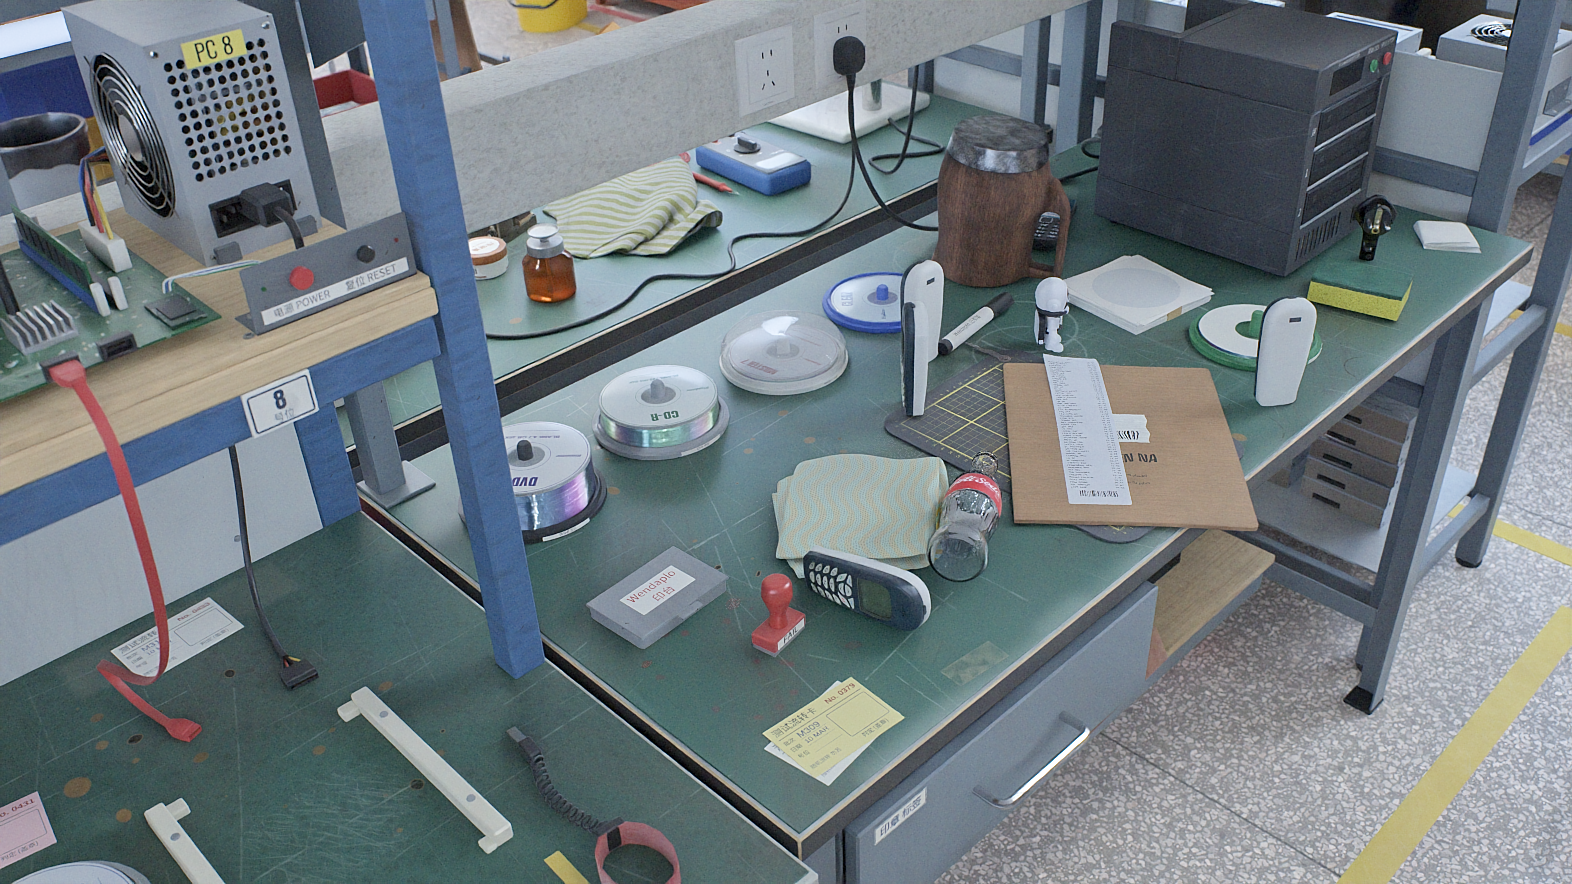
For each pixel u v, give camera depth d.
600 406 1.364
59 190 3.183
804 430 1.372
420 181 0.850
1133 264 1.624
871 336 1.528
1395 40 1.569
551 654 1.124
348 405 1.258
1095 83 2.029
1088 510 1.231
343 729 1.044
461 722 1.046
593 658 1.101
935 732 1.023
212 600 1.179
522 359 1.575
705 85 1.456
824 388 1.438
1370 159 1.647
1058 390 1.404
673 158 2.076
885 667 1.080
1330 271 1.548
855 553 1.180
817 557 1.134
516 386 1.560
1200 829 1.908
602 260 1.787
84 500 0.774
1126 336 1.507
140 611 1.163
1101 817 1.933
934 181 1.970
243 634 1.141
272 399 0.832
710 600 1.152
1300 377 1.359
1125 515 1.223
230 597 1.183
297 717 1.056
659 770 0.997
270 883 0.923
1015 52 2.175
